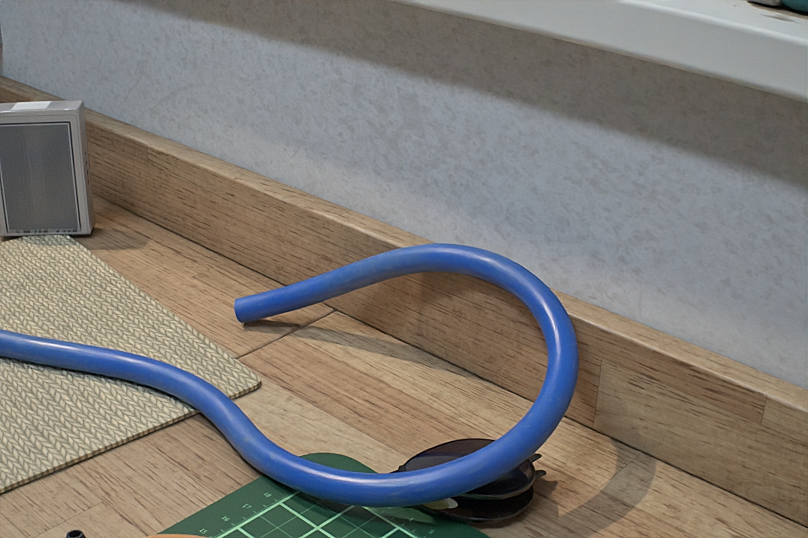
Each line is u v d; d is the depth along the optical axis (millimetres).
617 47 468
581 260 558
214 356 615
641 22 456
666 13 446
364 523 490
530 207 570
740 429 499
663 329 536
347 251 648
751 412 492
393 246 619
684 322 527
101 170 810
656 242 523
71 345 593
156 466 528
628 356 531
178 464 530
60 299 671
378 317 648
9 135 720
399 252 598
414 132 608
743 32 425
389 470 530
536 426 487
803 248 470
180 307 672
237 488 515
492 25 548
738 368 503
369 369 613
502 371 593
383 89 614
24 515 489
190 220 749
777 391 485
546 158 552
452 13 525
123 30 769
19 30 873
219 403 549
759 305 495
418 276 614
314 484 490
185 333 638
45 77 866
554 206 559
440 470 476
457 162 594
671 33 448
